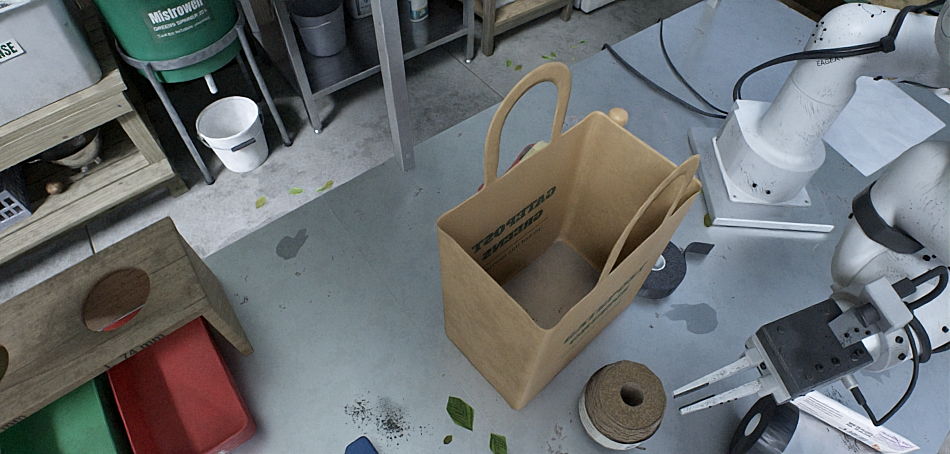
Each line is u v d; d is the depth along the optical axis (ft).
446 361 1.840
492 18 7.082
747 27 3.261
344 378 1.787
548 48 7.792
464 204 1.351
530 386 1.505
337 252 2.106
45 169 5.238
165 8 4.254
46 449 1.565
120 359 1.373
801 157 2.087
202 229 5.569
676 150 2.529
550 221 1.946
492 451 1.649
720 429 1.709
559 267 2.095
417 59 7.522
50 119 4.242
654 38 3.123
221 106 5.927
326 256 2.093
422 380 1.794
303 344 1.858
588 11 8.204
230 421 1.669
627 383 1.533
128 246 1.578
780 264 2.132
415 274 2.055
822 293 2.048
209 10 4.592
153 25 4.325
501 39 7.895
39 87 4.112
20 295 1.451
